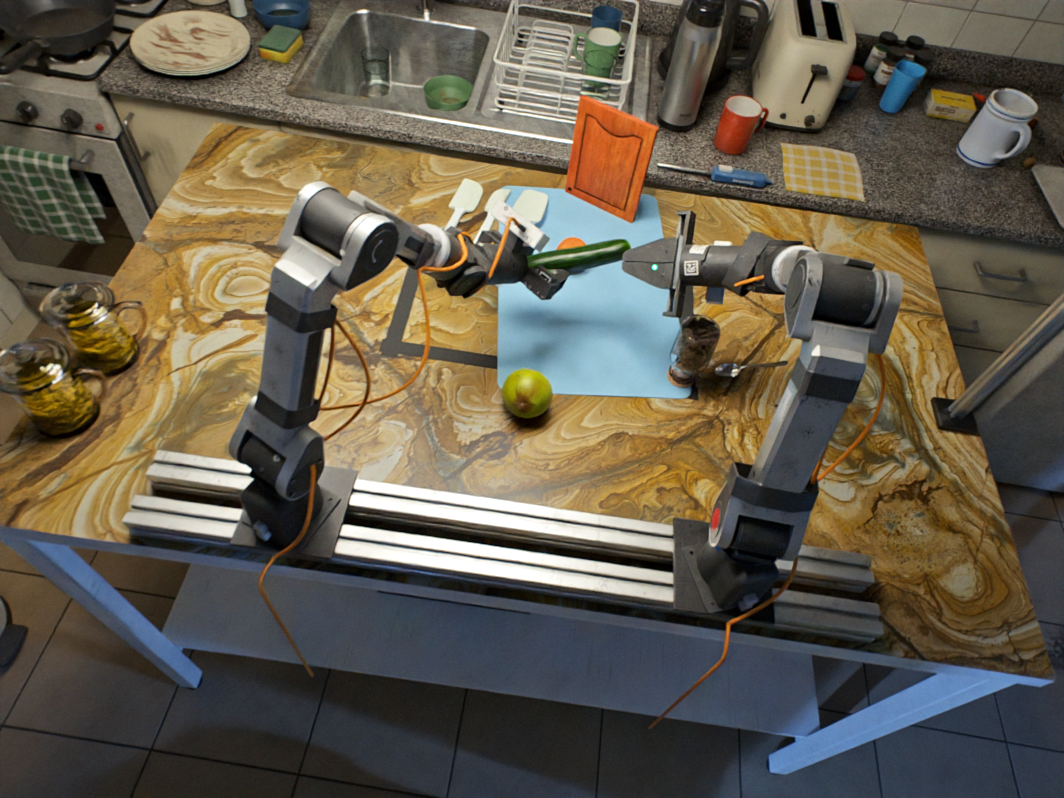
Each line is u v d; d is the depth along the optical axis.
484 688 1.514
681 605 0.897
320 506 0.917
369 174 1.398
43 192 1.683
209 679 1.691
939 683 1.093
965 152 1.620
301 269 0.686
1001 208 1.540
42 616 1.741
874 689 1.818
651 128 1.216
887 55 1.711
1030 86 1.824
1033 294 1.647
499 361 1.154
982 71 1.810
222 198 1.320
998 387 1.929
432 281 1.247
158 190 1.767
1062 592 2.024
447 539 0.970
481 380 1.131
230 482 0.946
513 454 1.057
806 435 0.725
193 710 1.650
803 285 0.685
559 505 1.015
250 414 0.803
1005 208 1.541
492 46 1.734
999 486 2.214
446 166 1.434
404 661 1.531
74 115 1.573
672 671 1.569
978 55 1.781
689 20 1.417
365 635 1.555
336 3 1.788
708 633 0.945
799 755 1.525
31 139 1.654
